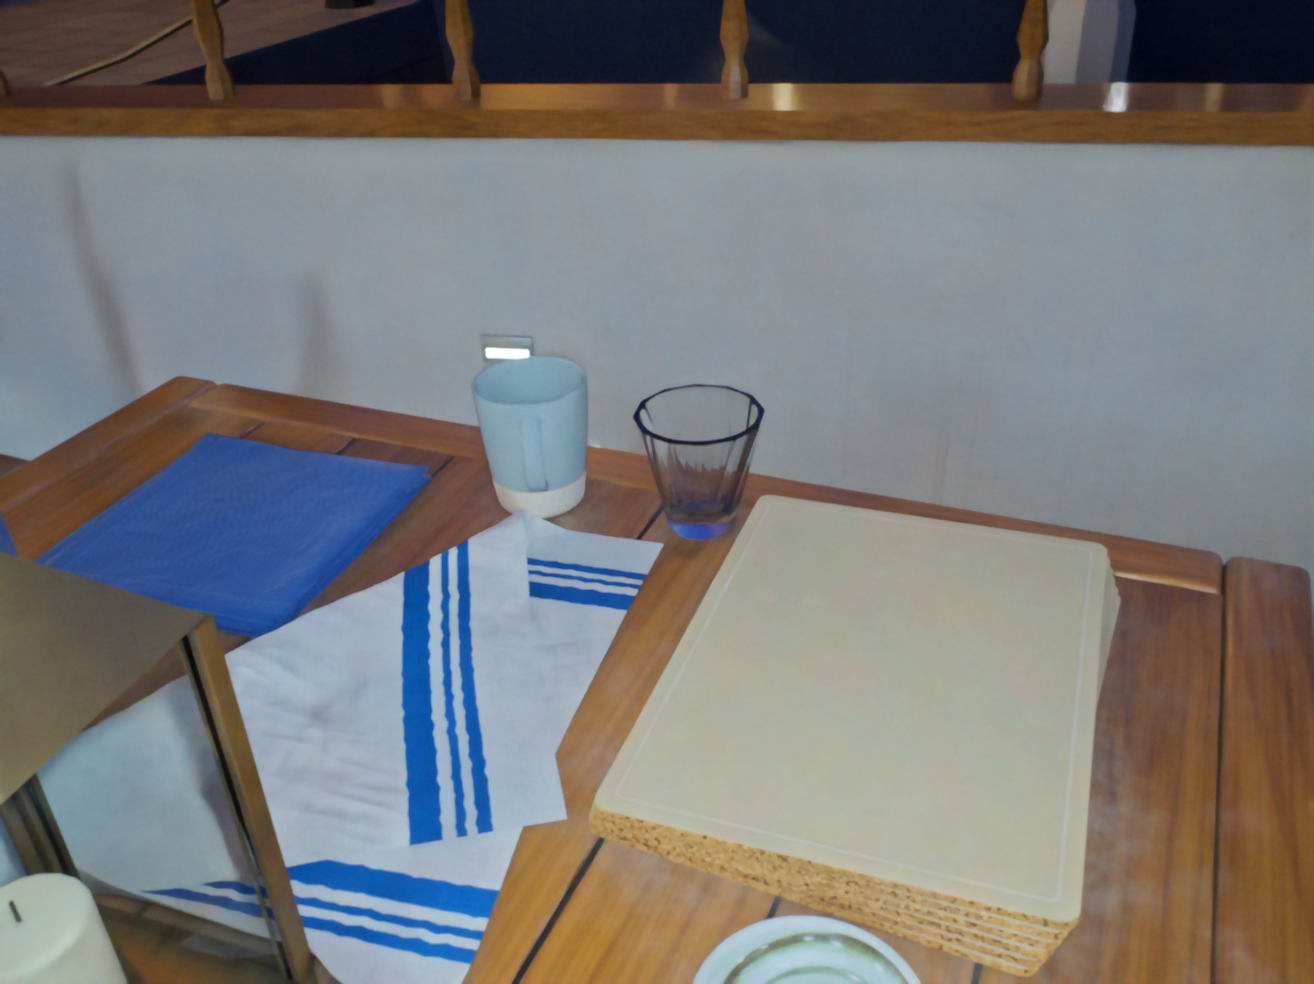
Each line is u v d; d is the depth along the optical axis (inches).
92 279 77.71
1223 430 67.68
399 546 31.84
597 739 25.06
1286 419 66.49
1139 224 63.06
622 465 35.01
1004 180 63.26
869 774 21.88
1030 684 23.83
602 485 34.14
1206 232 62.47
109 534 31.92
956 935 19.91
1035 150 62.18
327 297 74.97
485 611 28.71
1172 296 64.56
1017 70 61.90
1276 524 69.80
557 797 23.57
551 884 21.80
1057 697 23.46
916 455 72.58
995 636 25.19
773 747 22.60
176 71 243.33
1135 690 25.64
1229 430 67.60
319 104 68.46
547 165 67.75
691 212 67.51
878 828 20.76
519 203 69.25
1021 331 67.31
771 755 22.42
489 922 21.13
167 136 71.44
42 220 76.15
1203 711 24.99
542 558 30.96
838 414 72.19
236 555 30.76
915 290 67.29
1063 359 67.67
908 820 20.88
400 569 30.89
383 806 23.54
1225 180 60.96
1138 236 63.39
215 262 75.25
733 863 21.25
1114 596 27.78
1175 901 20.87
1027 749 22.26
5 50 274.08
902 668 24.43
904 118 61.52
